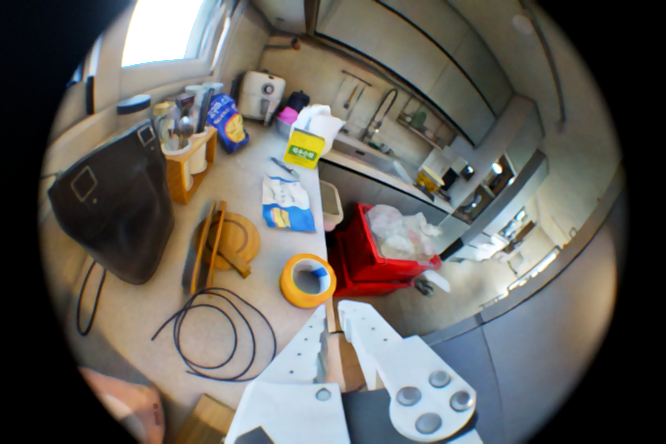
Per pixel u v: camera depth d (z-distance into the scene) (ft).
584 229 0.576
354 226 3.934
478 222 6.745
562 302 0.678
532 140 2.979
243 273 0.954
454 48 2.179
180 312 0.652
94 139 0.305
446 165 4.589
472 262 10.004
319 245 1.522
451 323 5.208
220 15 0.843
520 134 2.895
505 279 12.039
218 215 1.195
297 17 1.535
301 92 2.916
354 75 3.625
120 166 0.372
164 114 0.865
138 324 0.447
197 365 0.517
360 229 3.687
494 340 1.376
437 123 4.710
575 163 1.735
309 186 2.079
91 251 0.231
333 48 3.044
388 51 2.449
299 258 1.154
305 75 3.508
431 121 4.664
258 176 1.793
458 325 2.007
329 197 2.697
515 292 1.375
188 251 0.928
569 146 1.669
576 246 0.670
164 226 0.785
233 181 1.570
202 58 1.193
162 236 0.768
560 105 1.124
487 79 2.589
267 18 1.729
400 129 4.863
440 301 5.845
